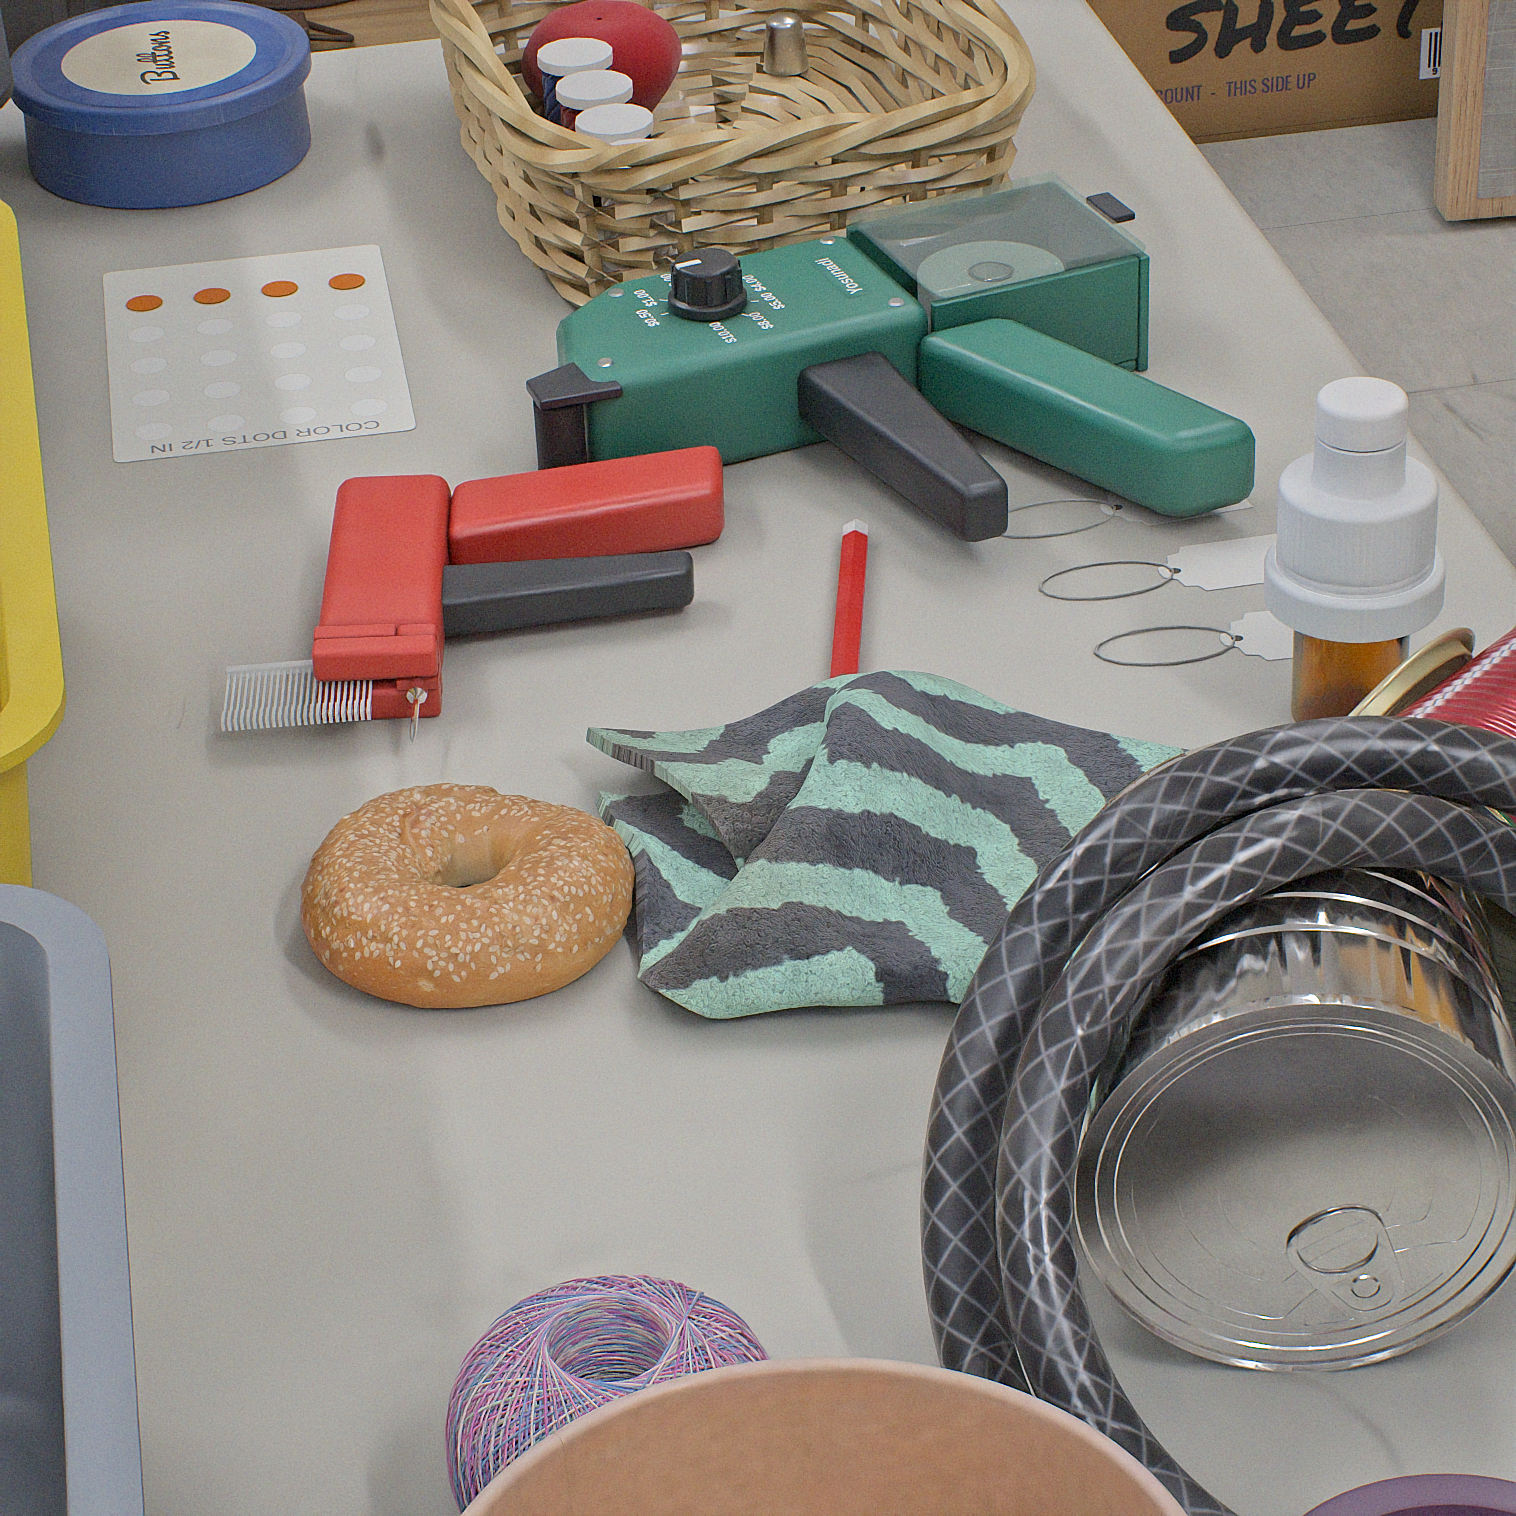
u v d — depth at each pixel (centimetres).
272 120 146.5
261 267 141.0
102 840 109.5
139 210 145.8
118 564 122.9
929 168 134.6
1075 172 145.3
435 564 117.5
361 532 119.0
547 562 118.1
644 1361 84.2
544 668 116.5
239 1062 100.4
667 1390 76.9
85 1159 76.0
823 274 128.9
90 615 120.3
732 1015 100.5
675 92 151.8
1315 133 330.5
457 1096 98.8
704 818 108.3
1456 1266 87.3
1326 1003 83.3
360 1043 100.9
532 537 120.1
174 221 144.8
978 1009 88.2
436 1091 99.0
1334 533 107.0
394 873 102.7
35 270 141.7
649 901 103.9
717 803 105.0
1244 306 135.2
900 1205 94.4
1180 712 112.9
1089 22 157.7
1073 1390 82.6
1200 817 88.8
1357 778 89.4
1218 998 84.4
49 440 130.3
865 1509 78.9
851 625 116.4
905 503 124.2
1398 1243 87.0
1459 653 100.7
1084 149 147.0
